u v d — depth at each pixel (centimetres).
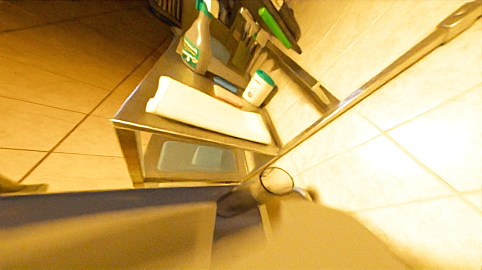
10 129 51.0
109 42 112.7
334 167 32.7
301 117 45.1
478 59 18.9
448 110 20.2
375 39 30.7
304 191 32.9
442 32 20.2
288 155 46.7
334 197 31.3
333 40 40.4
